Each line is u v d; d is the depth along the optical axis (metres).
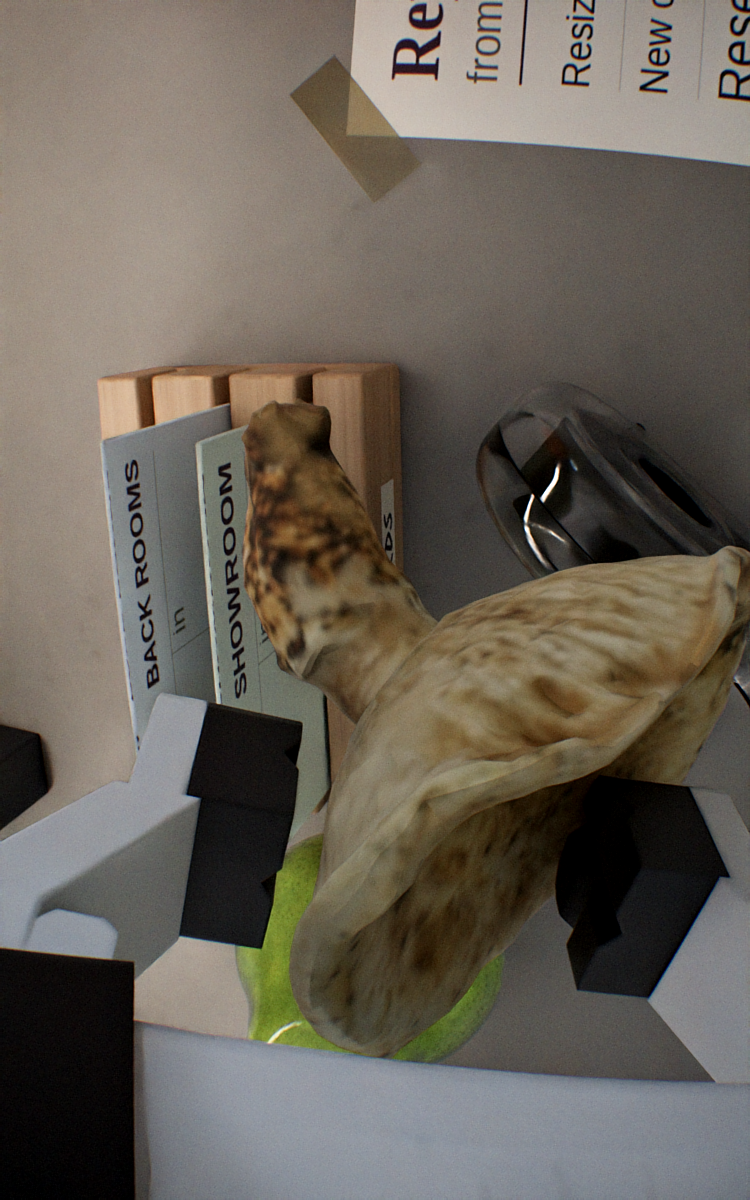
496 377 0.238
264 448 0.098
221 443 0.186
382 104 0.226
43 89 0.255
